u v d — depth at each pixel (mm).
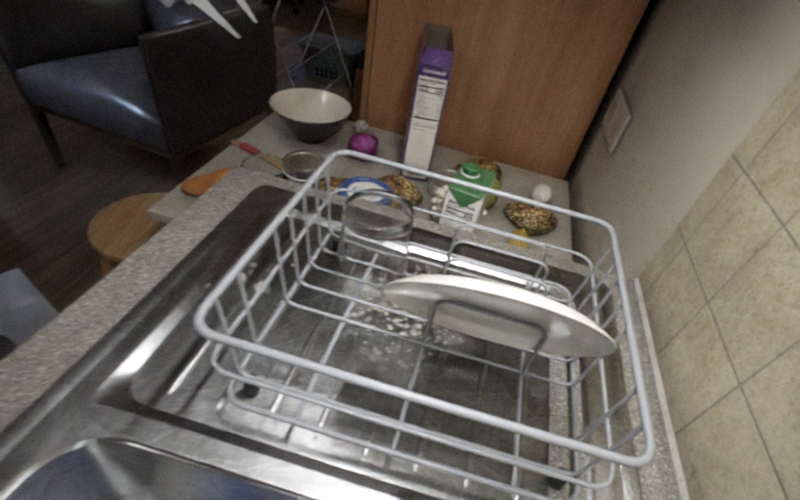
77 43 1724
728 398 372
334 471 350
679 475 400
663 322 507
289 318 458
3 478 308
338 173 976
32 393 354
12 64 1645
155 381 382
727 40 581
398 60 1088
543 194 1014
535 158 1174
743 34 547
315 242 552
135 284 449
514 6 958
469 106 1123
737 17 575
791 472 298
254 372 406
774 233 376
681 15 769
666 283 526
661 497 384
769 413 328
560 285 533
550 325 366
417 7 1002
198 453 340
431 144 948
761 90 474
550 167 1181
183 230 519
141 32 1910
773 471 311
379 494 342
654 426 437
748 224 412
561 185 1123
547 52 1002
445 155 1128
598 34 957
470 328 437
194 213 544
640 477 394
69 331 399
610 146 915
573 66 1008
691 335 447
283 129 1076
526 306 330
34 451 323
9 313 750
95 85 1622
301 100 1073
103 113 1630
